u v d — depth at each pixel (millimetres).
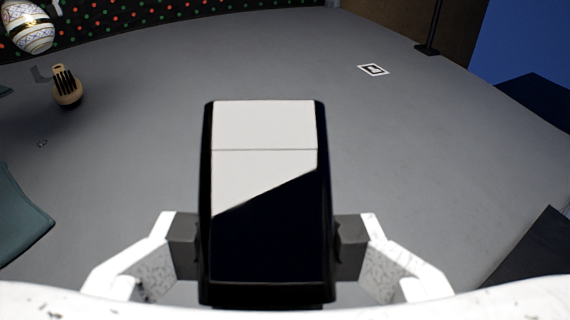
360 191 374
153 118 472
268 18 929
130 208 332
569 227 274
